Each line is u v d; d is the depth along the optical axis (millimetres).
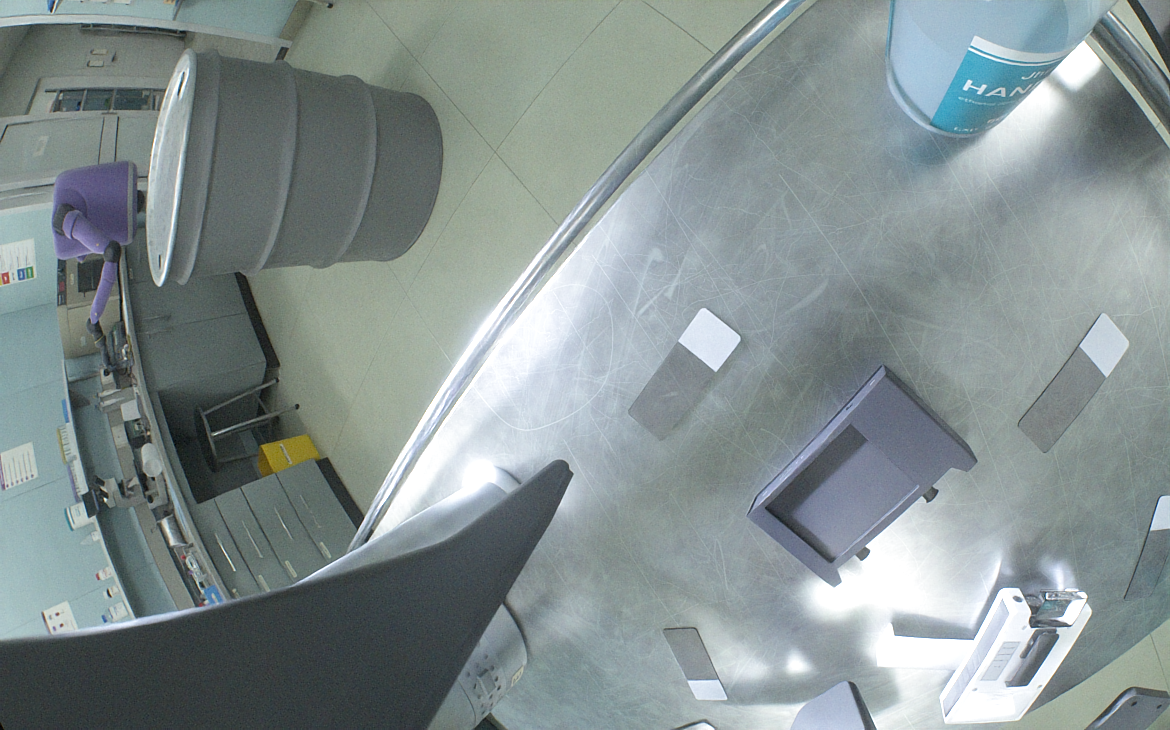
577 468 296
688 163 239
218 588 1049
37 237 698
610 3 1070
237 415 1869
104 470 1059
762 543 264
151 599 992
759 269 237
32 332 784
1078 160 170
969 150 191
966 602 228
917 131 198
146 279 1350
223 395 1679
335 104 940
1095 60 152
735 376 251
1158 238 159
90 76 1315
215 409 1591
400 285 1492
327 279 1661
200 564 1150
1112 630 193
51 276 899
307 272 1719
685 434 267
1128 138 155
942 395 217
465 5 1218
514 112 1223
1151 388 173
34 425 691
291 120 805
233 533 1249
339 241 1137
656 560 290
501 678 316
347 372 1701
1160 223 157
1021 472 208
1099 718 195
